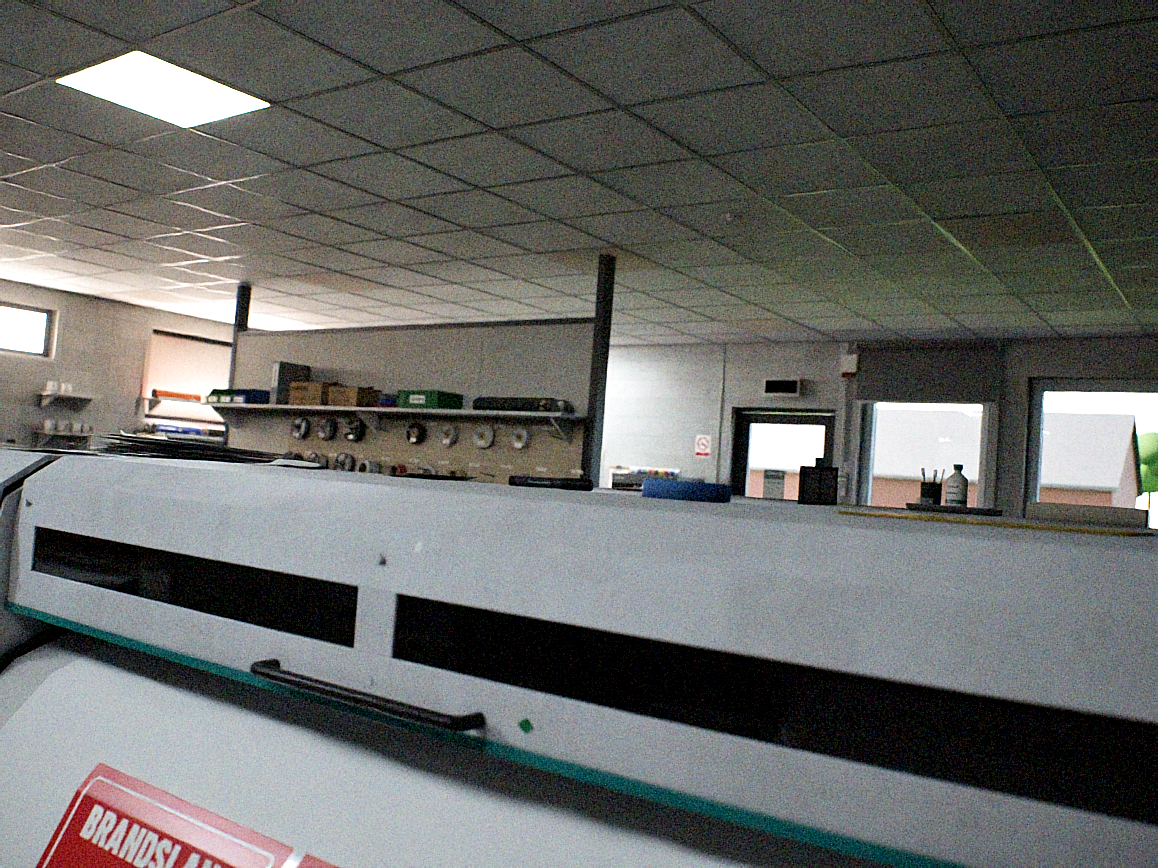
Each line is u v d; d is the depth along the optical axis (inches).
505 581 39.57
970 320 285.65
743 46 120.85
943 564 31.39
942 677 29.61
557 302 308.76
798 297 272.36
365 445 277.42
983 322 287.07
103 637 55.26
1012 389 308.72
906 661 30.31
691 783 34.01
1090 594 28.36
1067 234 188.86
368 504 46.32
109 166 192.05
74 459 63.83
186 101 152.46
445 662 57.38
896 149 152.00
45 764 53.02
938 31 112.55
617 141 158.68
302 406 278.99
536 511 41.50
